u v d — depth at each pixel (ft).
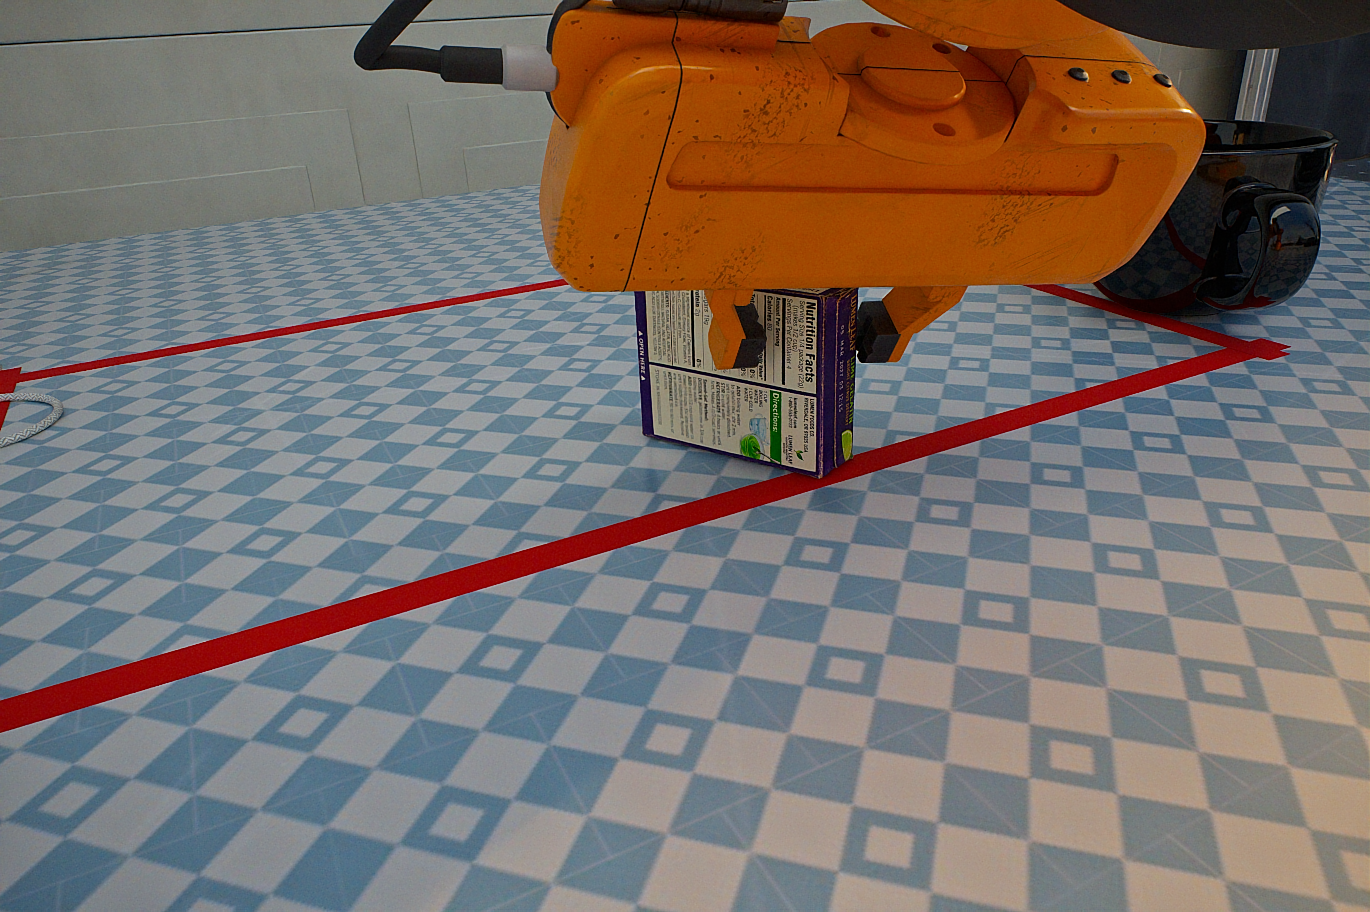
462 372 1.604
